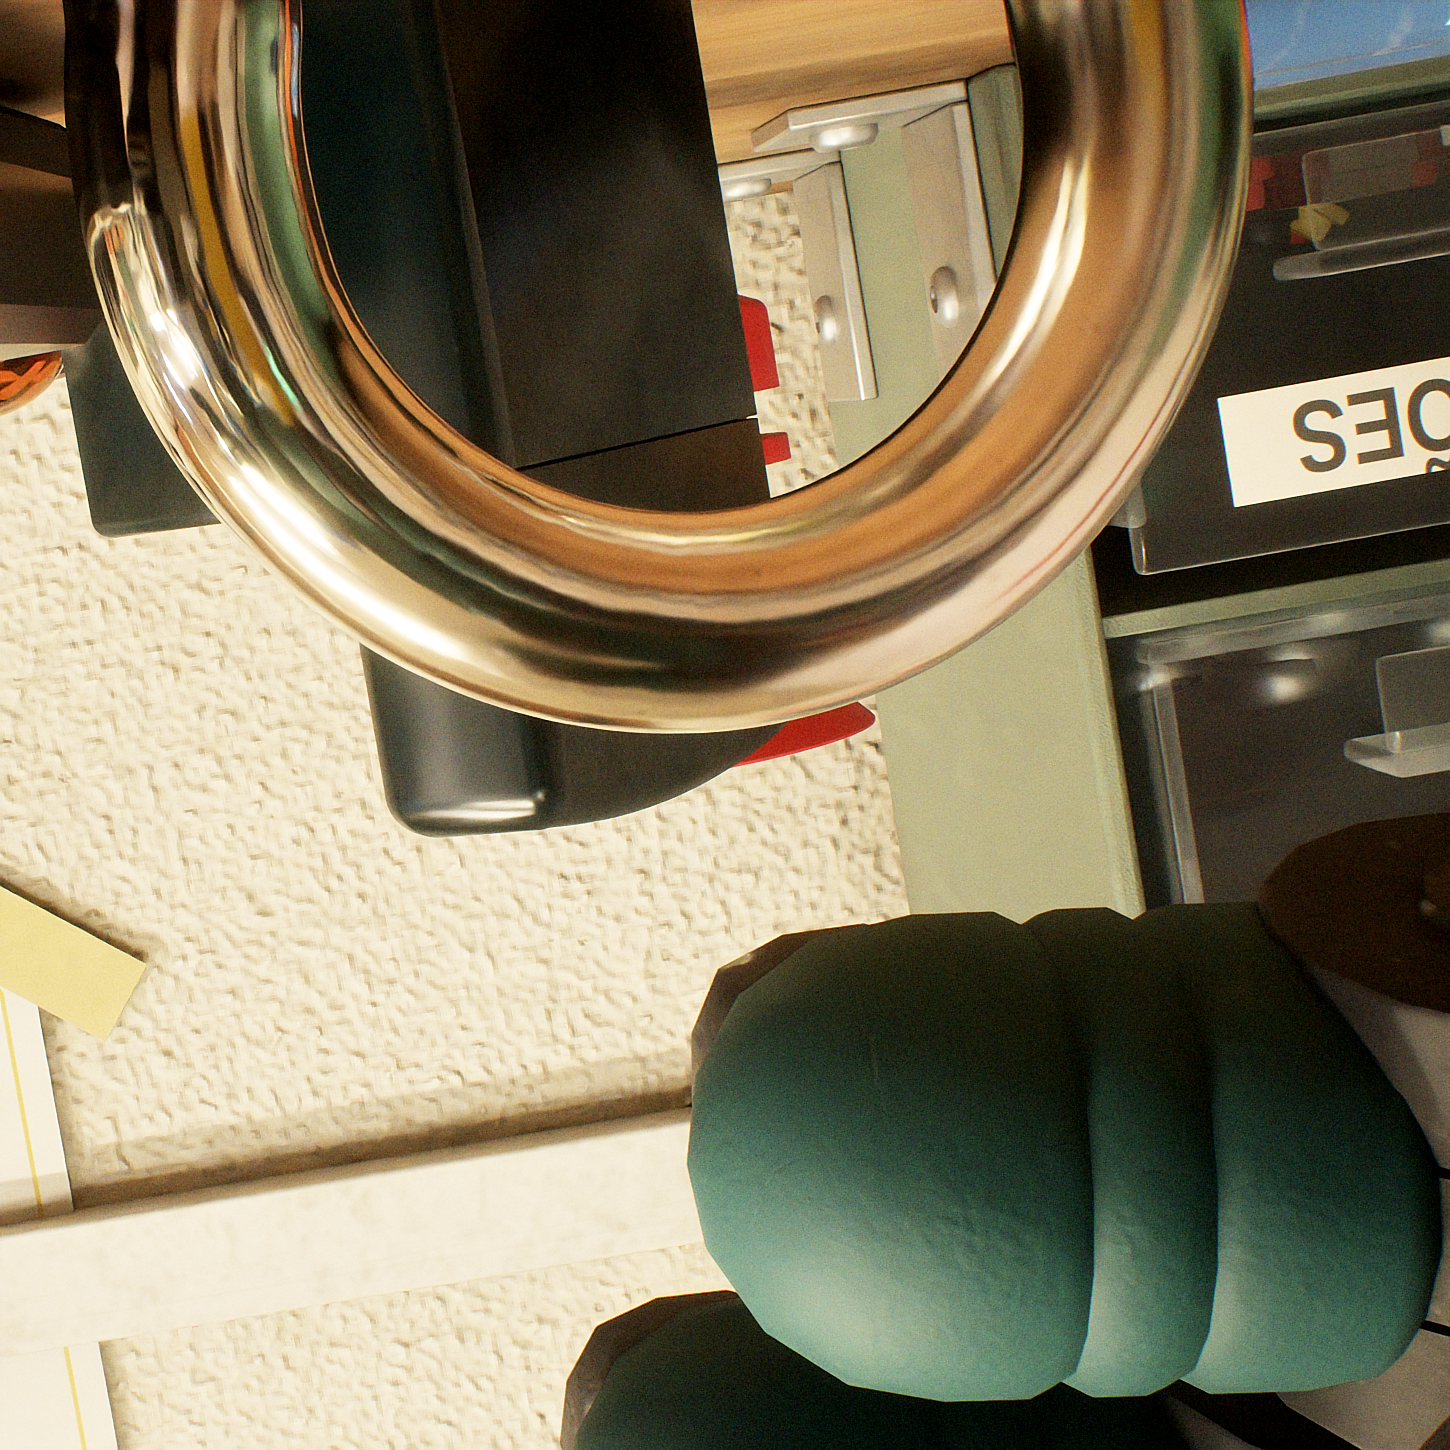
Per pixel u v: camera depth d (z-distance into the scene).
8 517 0.637
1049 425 0.112
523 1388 0.650
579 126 0.186
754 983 0.090
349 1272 0.632
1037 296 0.114
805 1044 0.084
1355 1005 0.081
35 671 0.639
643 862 0.640
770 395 0.632
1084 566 0.390
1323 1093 0.081
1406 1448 0.084
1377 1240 0.081
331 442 0.104
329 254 0.106
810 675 0.110
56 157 0.238
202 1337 0.650
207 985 0.644
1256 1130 0.081
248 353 0.103
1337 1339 0.082
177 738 0.640
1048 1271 0.081
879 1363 0.084
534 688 0.108
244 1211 0.632
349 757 0.640
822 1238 0.083
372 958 0.643
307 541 0.105
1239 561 0.433
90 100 0.104
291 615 0.637
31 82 0.235
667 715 0.110
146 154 0.103
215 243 0.103
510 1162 0.630
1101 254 0.113
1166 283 0.113
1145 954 0.084
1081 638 0.391
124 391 0.322
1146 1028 0.082
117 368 0.322
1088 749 0.394
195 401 0.104
